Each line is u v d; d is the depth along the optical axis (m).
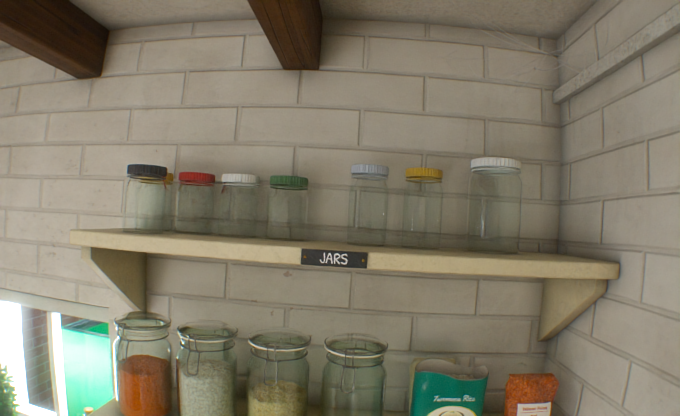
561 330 0.675
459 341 0.744
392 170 0.752
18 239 0.797
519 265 0.523
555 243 0.734
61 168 0.790
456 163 0.746
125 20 0.744
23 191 0.797
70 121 0.790
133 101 0.781
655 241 0.440
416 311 0.748
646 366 0.427
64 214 0.789
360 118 0.756
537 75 0.737
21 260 0.796
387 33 0.754
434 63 0.749
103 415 0.600
